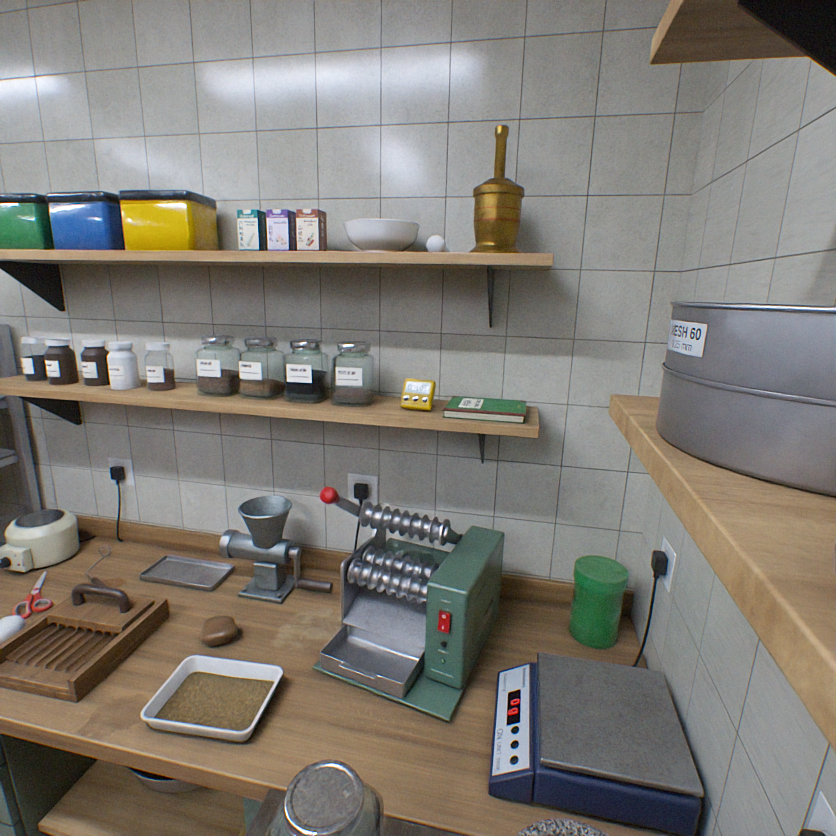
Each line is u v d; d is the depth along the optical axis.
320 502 1.350
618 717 0.801
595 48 0.973
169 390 1.234
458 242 1.115
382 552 1.131
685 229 1.013
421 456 1.255
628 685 0.868
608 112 0.994
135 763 0.832
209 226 1.147
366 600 1.107
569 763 0.720
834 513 0.231
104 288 1.338
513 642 1.109
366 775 0.795
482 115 1.044
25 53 1.228
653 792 0.702
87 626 1.057
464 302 1.143
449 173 1.085
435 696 0.935
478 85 1.032
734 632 0.670
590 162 1.022
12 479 1.573
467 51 1.022
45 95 1.243
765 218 0.671
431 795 0.765
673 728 0.782
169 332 1.327
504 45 1.005
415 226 1.009
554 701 0.830
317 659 1.044
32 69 1.234
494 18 0.998
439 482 1.262
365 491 1.286
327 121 1.114
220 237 1.233
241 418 1.341
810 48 0.312
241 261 1.022
